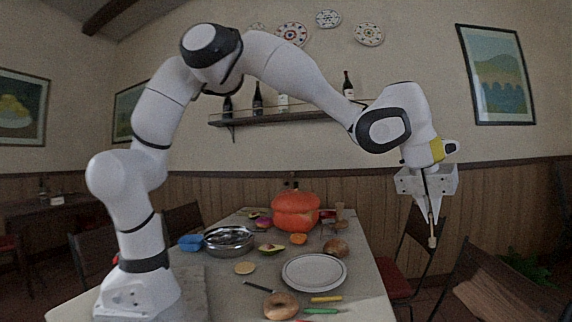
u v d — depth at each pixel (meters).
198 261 0.571
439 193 0.315
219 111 1.500
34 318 0.529
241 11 1.495
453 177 0.293
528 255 0.867
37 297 0.665
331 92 0.439
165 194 1.631
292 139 1.359
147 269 0.306
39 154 1.147
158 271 0.329
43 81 1.140
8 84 0.844
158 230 0.358
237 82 0.437
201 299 0.363
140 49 1.826
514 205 0.937
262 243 0.752
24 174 0.994
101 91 1.873
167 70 0.338
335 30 1.302
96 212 1.288
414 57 1.165
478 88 1.029
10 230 0.793
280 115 1.216
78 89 1.549
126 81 1.861
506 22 0.941
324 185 1.303
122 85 1.882
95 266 0.517
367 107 0.378
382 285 0.415
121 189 0.258
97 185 0.231
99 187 0.232
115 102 1.877
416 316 0.841
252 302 0.387
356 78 1.265
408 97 0.310
